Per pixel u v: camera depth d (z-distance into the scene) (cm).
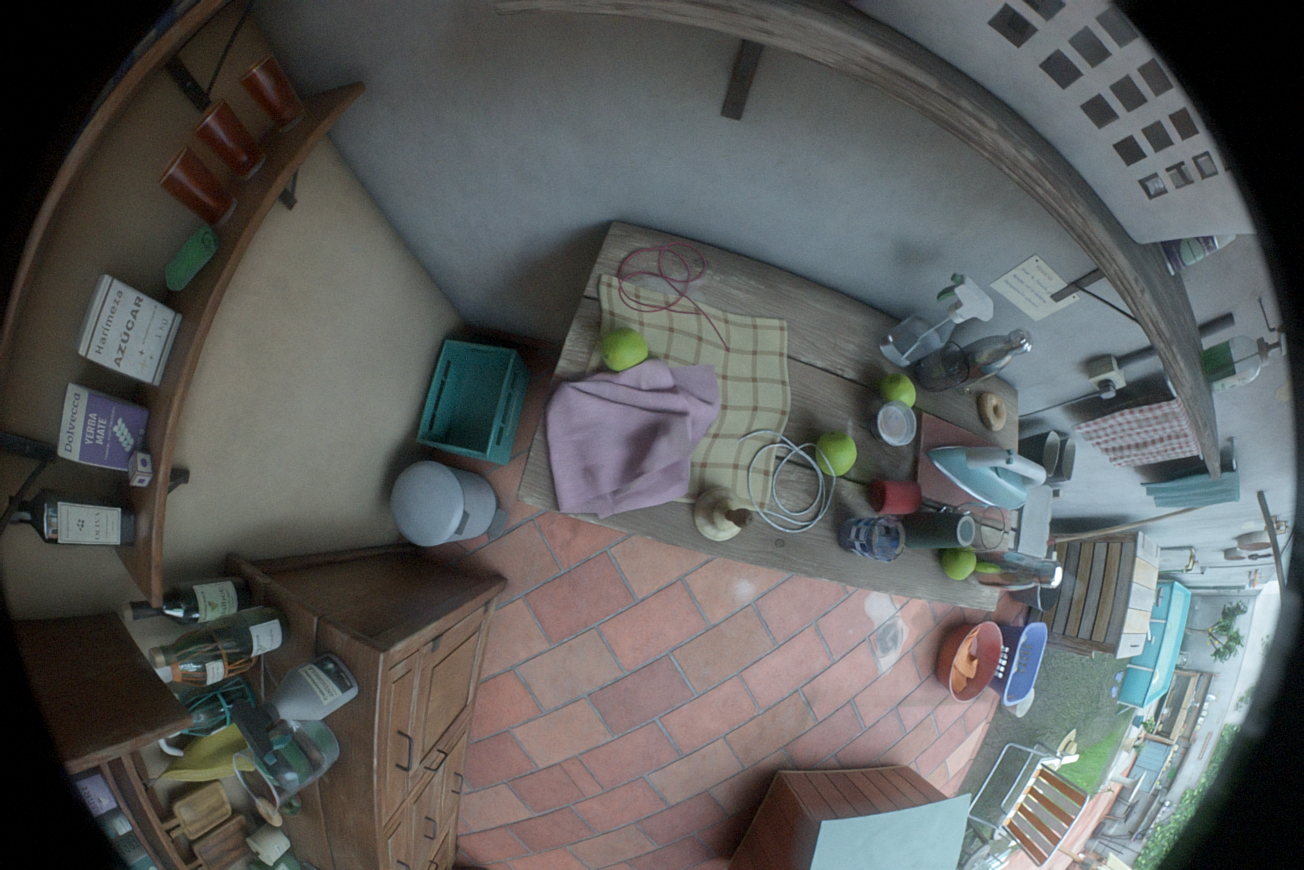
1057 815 66.3
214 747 33.6
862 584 61.8
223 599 42.2
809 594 146.5
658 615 142.5
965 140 10.2
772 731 138.7
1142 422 40.8
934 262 50.7
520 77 37.5
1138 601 80.3
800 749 138.0
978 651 145.1
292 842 41.0
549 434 60.9
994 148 9.5
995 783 136.9
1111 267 9.8
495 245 85.1
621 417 62.2
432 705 81.9
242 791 40.8
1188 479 37.1
